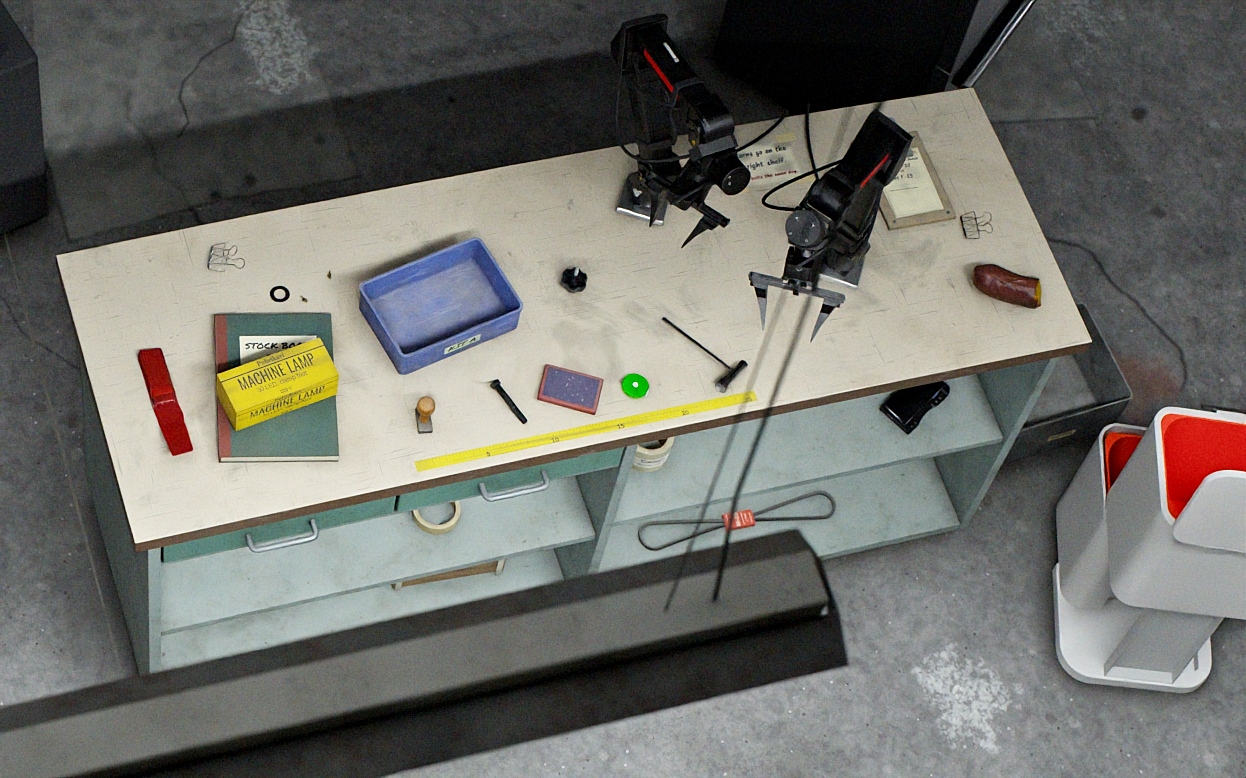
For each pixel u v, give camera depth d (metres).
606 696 2.481
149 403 4.818
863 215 4.672
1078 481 5.496
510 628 2.464
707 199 4.972
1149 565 5.033
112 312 4.895
